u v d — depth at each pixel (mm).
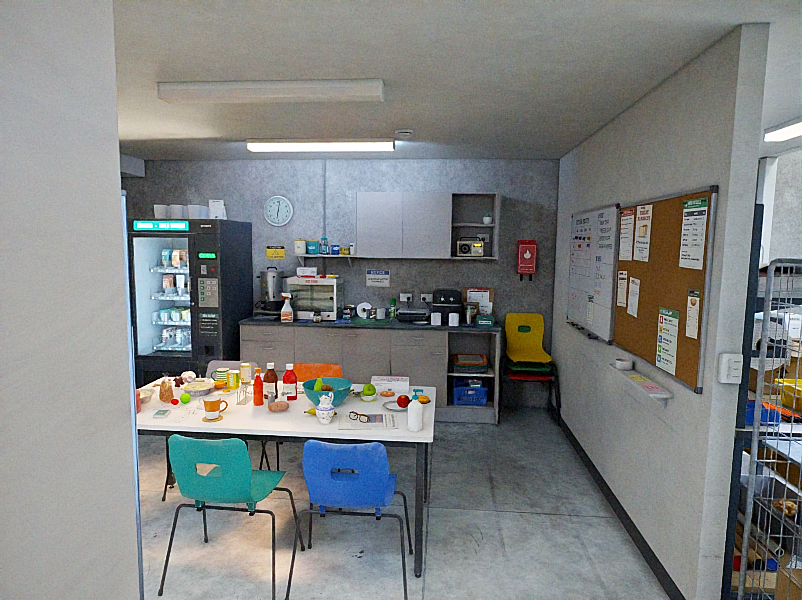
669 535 2388
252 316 5020
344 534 2855
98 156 377
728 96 1968
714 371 2029
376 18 1883
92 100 370
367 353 4636
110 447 398
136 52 2253
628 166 3029
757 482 2846
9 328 303
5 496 303
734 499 2096
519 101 2944
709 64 2116
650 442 2626
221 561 2600
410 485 3444
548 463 3820
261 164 5121
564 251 4592
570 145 4211
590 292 3713
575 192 4249
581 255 3977
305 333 4669
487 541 2804
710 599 2129
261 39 2091
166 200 5249
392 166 5007
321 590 2392
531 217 4940
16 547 311
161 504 3156
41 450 329
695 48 2130
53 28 332
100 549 389
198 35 2059
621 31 1971
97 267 379
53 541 341
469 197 4955
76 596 364
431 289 5101
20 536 314
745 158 1936
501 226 4975
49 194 331
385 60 2313
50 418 336
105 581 396
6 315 301
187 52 2245
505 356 4903
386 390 3072
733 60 1939
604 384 3386
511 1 1739
